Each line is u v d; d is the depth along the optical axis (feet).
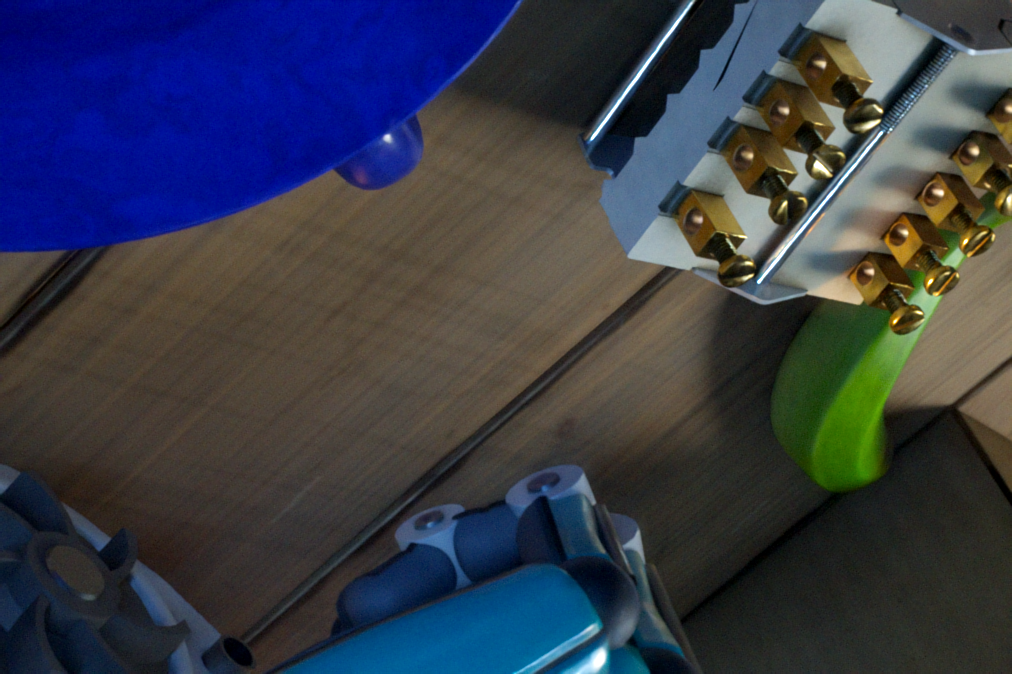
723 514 1.804
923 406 1.791
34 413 1.421
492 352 1.541
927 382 1.766
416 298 1.470
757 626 1.848
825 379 1.588
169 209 0.779
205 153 0.790
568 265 1.501
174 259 1.363
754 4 1.257
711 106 1.274
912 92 1.285
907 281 1.397
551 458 1.660
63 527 1.339
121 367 1.418
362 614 0.773
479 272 1.474
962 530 1.757
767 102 1.250
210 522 1.570
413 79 0.777
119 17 0.843
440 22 0.775
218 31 0.815
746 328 1.626
